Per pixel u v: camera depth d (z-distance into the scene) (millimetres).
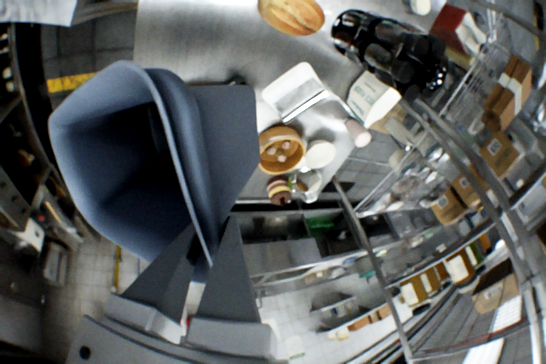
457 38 357
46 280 906
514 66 237
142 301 63
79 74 686
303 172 762
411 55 217
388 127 933
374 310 2171
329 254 2928
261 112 524
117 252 1773
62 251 1226
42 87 640
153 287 70
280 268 1804
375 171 2474
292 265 1865
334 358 1861
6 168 562
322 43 392
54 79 591
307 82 473
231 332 53
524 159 1599
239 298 67
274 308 2145
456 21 308
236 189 150
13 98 340
